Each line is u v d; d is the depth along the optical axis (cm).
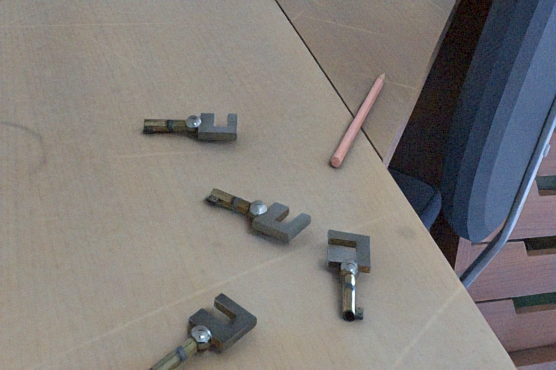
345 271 59.3
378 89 80.6
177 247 61.1
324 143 73.6
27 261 58.1
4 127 70.2
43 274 57.3
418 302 59.4
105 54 81.4
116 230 61.7
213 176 68.1
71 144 69.4
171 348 53.6
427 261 62.9
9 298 55.2
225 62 82.7
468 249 138.4
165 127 71.6
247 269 60.1
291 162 70.8
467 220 96.1
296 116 76.5
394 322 57.6
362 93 81.1
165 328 54.8
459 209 95.3
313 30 90.3
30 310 54.6
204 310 54.7
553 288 149.7
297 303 58.0
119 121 72.7
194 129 71.4
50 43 81.9
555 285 149.6
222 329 53.7
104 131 71.3
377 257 62.7
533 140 101.4
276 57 84.6
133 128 72.2
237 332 53.6
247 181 68.1
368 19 93.9
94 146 69.5
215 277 59.1
